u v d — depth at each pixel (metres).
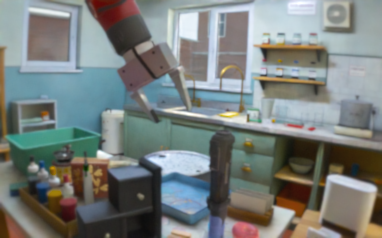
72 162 0.941
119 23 0.490
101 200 0.962
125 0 0.475
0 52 2.417
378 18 2.106
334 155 2.438
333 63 2.391
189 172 1.601
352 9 2.202
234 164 2.408
